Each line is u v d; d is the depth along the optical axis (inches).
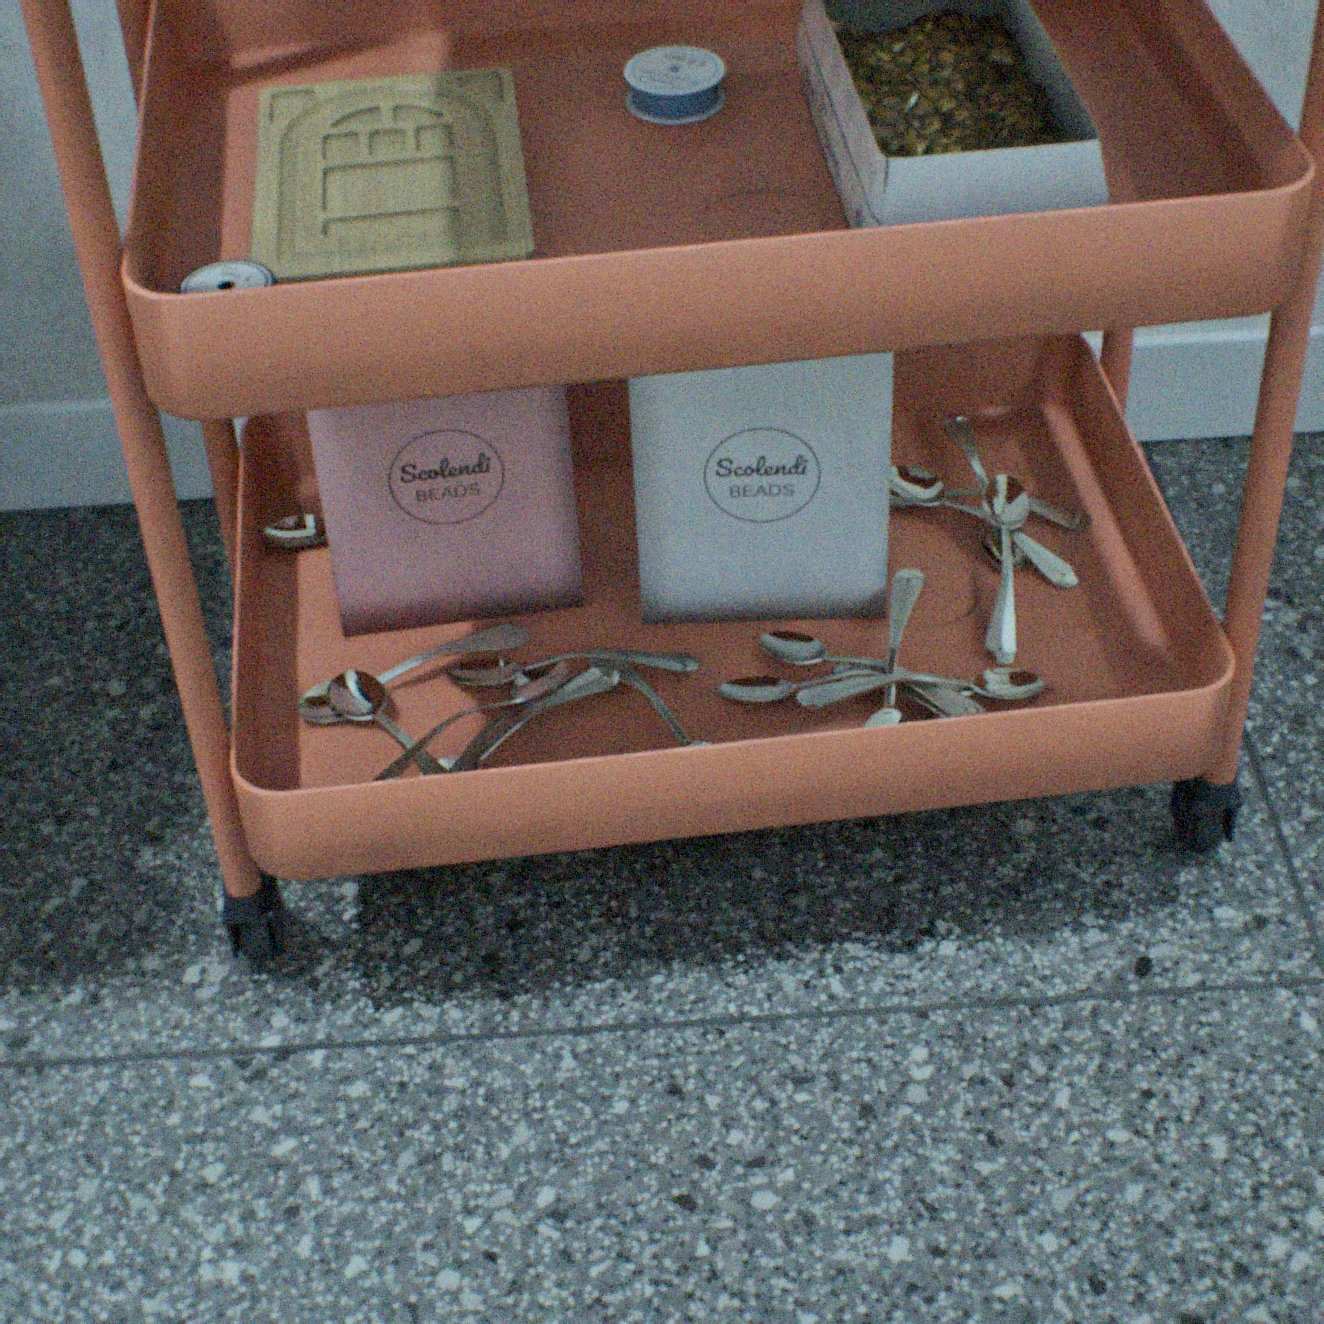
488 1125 51.43
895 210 43.26
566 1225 49.38
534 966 54.88
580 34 53.43
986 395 62.19
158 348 41.59
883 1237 48.86
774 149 49.10
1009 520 57.78
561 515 55.16
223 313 41.04
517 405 52.91
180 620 47.41
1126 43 52.16
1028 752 50.68
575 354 42.52
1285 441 47.93
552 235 46.81
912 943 54.98
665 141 49.52
